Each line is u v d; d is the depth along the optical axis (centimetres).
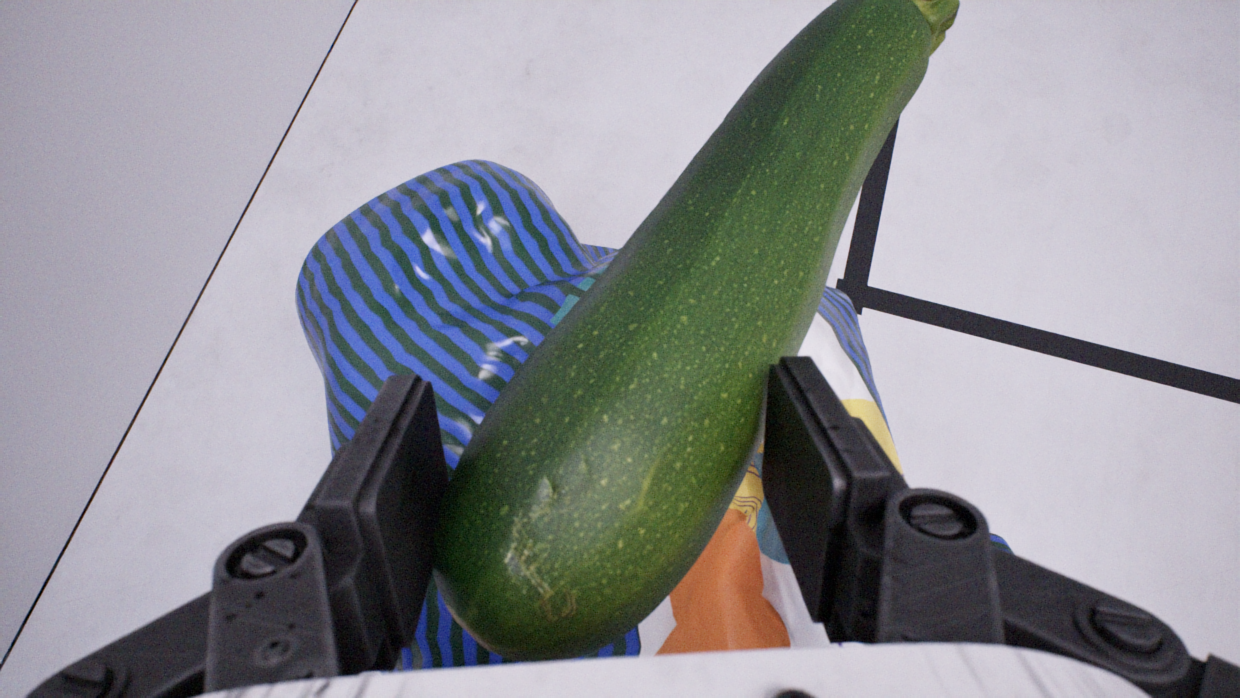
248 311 41.1
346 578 8.7
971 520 8.7
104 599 35.9
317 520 9.8
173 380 39.8
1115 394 38.1
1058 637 7.6
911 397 38.3
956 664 5.9
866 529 9.3
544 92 45.9
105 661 7.6
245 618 7.5
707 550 22.1
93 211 33.4
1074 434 37.4
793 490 11.4
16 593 34.8
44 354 32.9
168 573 36.3
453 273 25.7
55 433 34.5
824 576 10.0
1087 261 40.7
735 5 47.9
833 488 9.3
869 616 9.2
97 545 36.9
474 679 5.9
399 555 10.1
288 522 8.9
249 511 37.2
